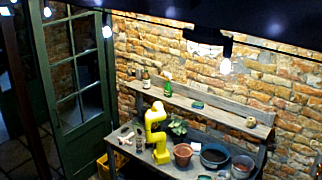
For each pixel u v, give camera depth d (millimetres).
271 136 2151
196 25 1027
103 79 2960
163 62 2562
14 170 3294
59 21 2287
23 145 3746
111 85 3031
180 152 2331
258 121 2094
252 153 2235
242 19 886
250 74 2068
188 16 1010
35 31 2118
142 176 2906
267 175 2307
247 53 1999
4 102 3557
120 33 2745
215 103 2285
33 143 2737
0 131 4014
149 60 2642
